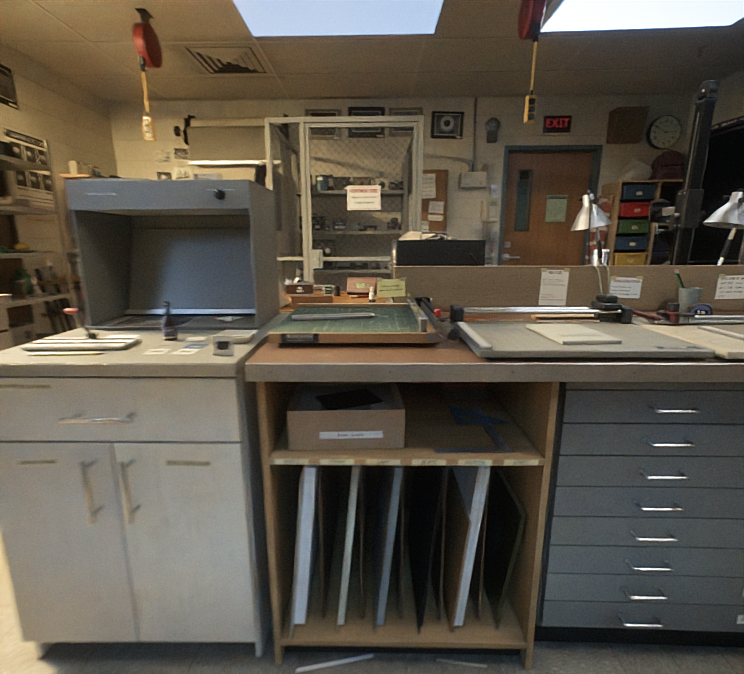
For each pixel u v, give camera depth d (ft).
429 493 4.006
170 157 14.400
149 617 3.735
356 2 7.894
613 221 13.678
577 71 11.830
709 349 3.170
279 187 11.743
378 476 5.616
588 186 14.621
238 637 3.767
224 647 4.061
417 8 8.108
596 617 3.832
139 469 3.417
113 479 3.441
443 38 9.831
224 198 4.121
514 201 14.772
